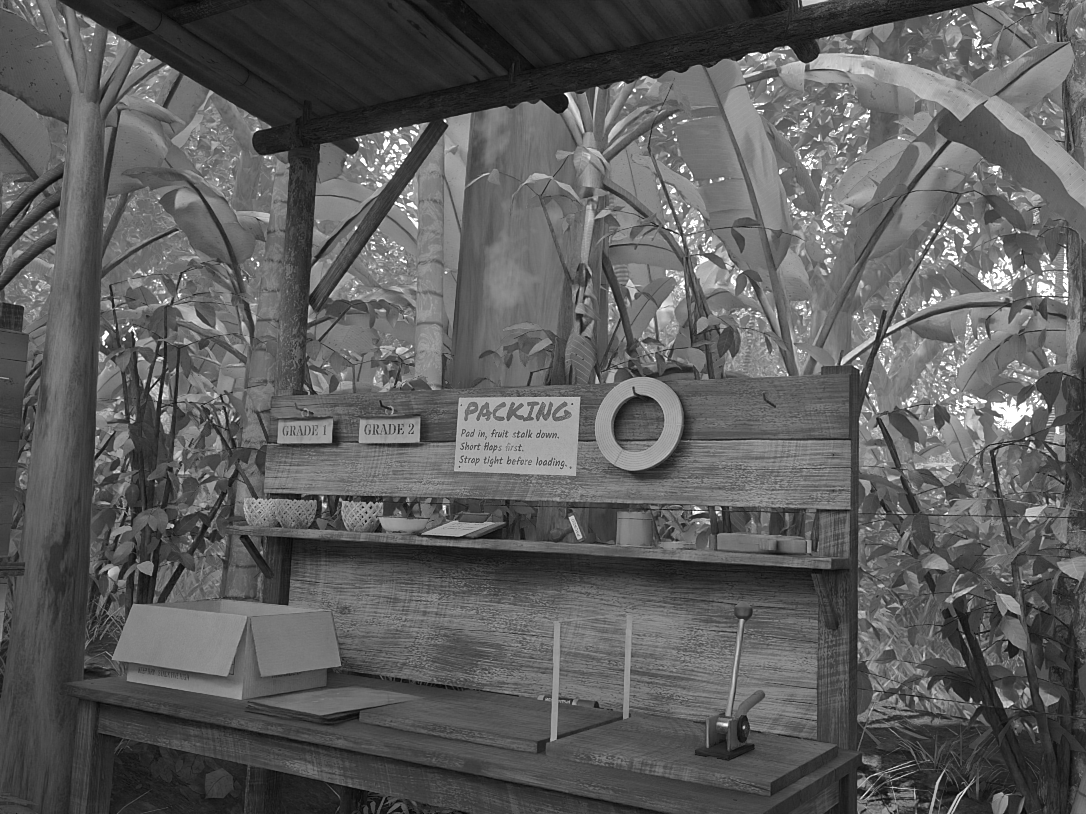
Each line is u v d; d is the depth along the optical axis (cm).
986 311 395.3
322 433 265.7
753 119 337.1
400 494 253.5
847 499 197.1
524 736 180.6
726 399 212.0
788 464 203.7
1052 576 362.3
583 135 384.9
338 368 459.1
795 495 202.3
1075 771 321.8
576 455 228.6
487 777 174.6
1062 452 667.7
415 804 314.1
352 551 266.4
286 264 295.6
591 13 251.6
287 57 286.8
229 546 530.3
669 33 259.0
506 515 408.4
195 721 212.2
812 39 225.4
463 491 243.8
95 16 273.0
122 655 230.8
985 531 635.1
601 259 385.0
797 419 203.8
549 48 270.2
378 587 260.7
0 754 291.7
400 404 256.6
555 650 181.6
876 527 1095.1
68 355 305.0
